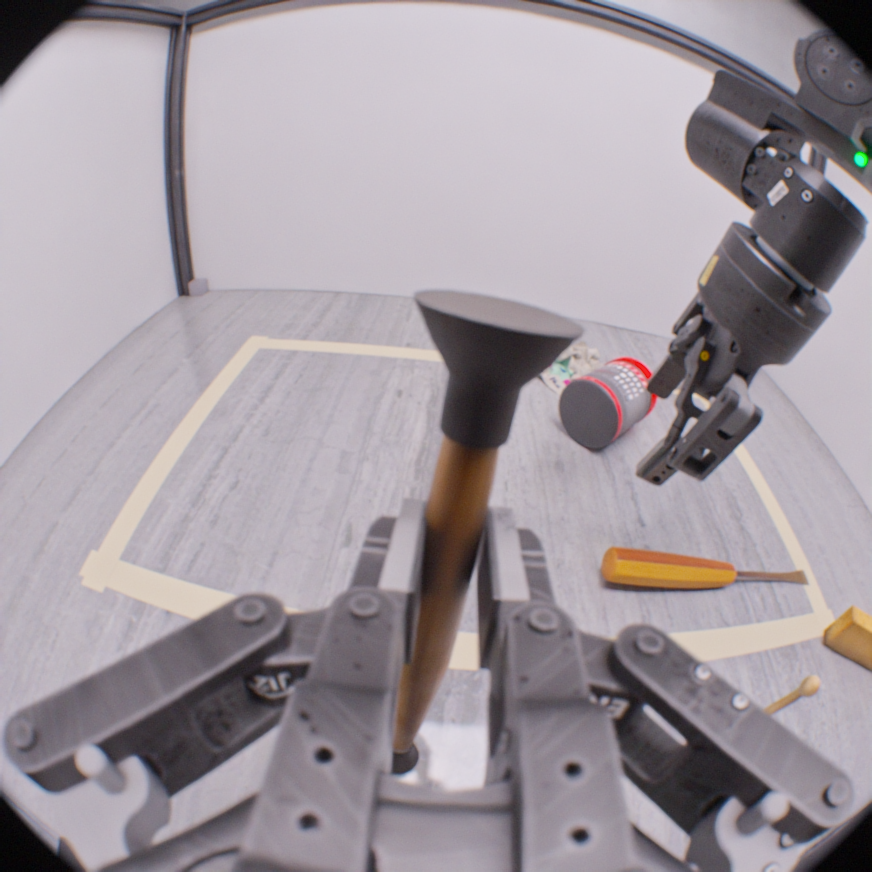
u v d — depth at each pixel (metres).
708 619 0.270
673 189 0.526
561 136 0.499
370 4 0.361
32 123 0.186
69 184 0.306
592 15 0.346
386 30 0.395
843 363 0.451
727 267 0.166
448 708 0.218
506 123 0.494
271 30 0.376
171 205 0.545
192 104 0.447
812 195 0.109
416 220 0.605
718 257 0.173
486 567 0.089
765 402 0.569
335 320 0.597
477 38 0.402
